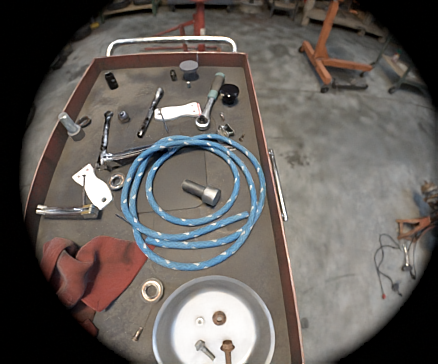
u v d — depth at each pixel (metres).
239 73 0.518
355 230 1.168
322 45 1.745
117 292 0.242
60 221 0.286
